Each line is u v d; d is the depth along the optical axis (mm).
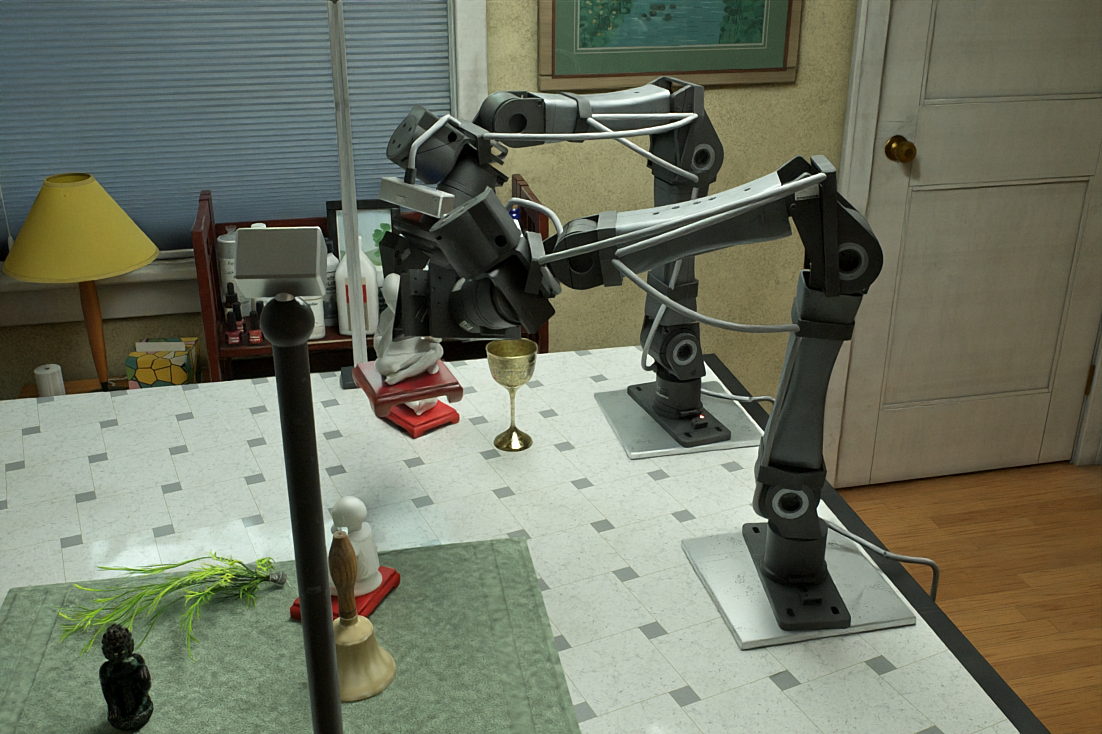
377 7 2316
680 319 1489
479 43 2355
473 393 1664
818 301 1065
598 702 1047
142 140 2308
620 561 1261
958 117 2711
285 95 2339
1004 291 2952
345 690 1039
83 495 1385
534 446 1512
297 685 1059
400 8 2325
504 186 2508
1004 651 2449
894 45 2599
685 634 1141
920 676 1084
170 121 2310
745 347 2821
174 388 1672
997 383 3066
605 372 1737
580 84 2433
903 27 2587
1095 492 3083
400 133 1272
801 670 1091
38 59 2203
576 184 2546
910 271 2859
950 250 2862
